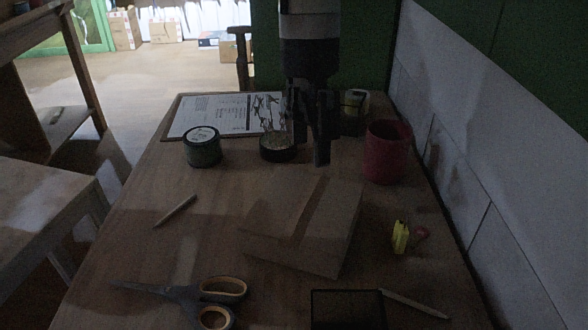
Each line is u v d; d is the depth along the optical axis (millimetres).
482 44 459
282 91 956
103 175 2061
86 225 1728
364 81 966
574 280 306
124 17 3696
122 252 520
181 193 630
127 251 522
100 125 2445
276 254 490
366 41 897
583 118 287
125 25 3752
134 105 2797
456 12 531
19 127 1839
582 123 289
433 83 660
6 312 1312
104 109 2755
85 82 2236
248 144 756
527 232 383
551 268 340
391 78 952
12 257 529
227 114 852
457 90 560
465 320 428
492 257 457
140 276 486
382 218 577
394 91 927
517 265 400
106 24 3722
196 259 512
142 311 442
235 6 3932
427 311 435
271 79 962
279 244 473
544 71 338
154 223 570
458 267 495
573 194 312
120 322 428
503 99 430
